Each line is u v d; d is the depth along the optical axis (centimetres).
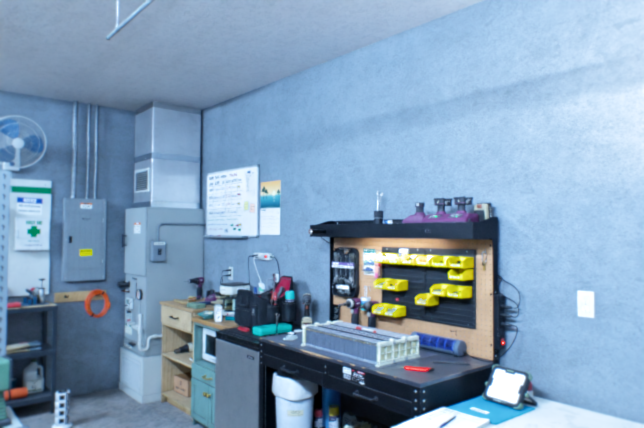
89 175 490.8
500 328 249.7
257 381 313.1
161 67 381.5
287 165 399.0
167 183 482.7
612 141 219.5
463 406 224.5
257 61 367.1
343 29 308.8
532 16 248.6
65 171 477.3
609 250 219.2
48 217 465.6
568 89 234.4
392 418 310.0
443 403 225.7
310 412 298.2
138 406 449.7
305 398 293.0
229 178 464.7
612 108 219.9
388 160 318.1
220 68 383.1
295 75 394.2
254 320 349.0
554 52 239.9
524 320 247.6
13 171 450.3
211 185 490.4
